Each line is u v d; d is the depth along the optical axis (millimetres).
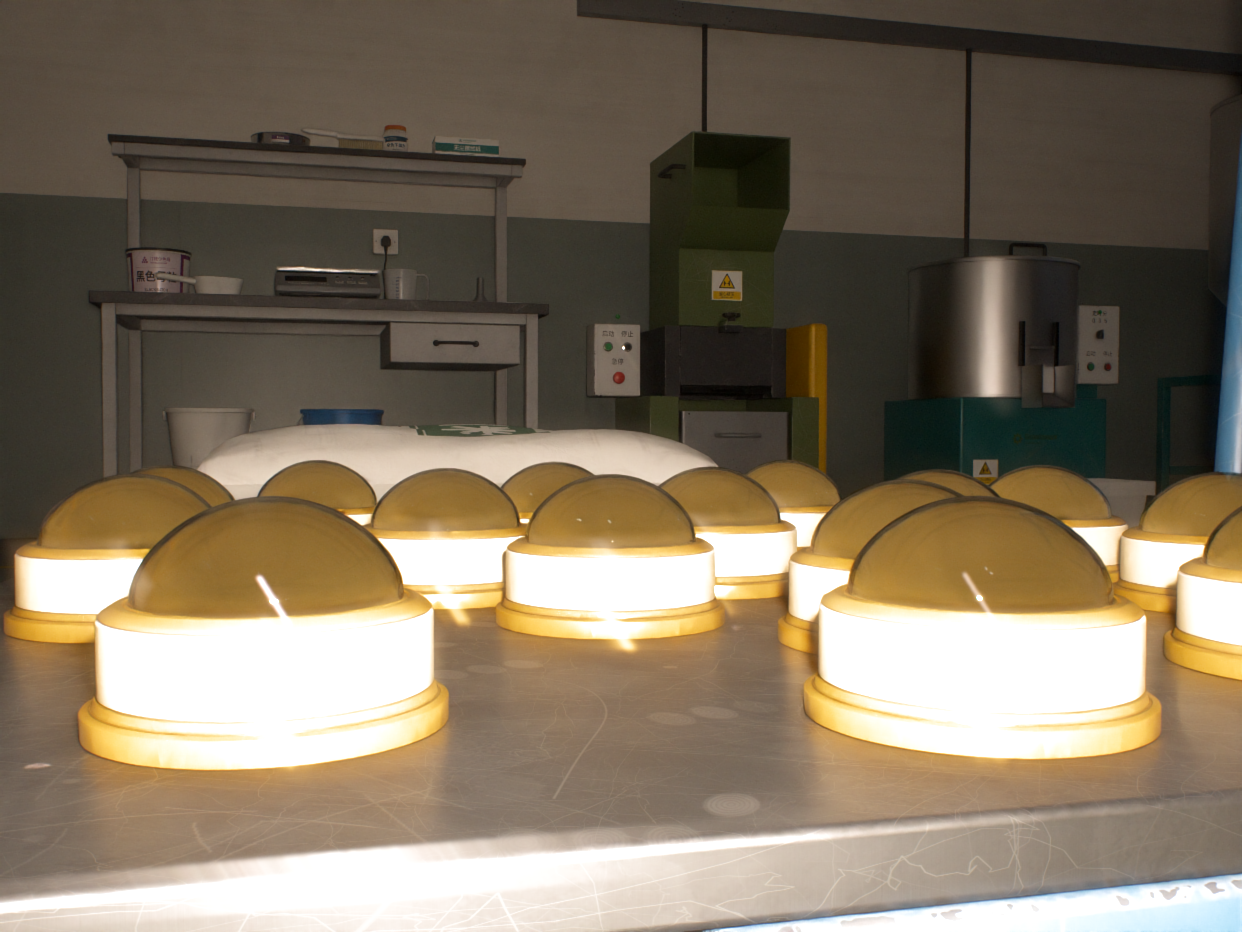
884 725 327
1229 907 286
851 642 341
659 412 4064
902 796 281
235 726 304
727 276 4213
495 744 327
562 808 272
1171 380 5260
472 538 581
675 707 372
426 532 580
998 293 4440
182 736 303
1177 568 568
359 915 235
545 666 436
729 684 406
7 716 357
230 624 307
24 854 241
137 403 4349
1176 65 5393
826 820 264
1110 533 670
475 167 4402
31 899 221
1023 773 301
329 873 234
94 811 269
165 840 250
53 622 482
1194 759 314
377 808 271
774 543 623
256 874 232
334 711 314
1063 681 318
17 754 316
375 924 236
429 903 239
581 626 492
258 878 231
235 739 302
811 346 4285
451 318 4000
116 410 3752
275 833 254
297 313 3877
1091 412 4525
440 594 573
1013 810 273
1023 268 4430
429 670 347
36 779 293
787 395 4481
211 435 3980
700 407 4561
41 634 482
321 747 308
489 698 383
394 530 585
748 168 4473
